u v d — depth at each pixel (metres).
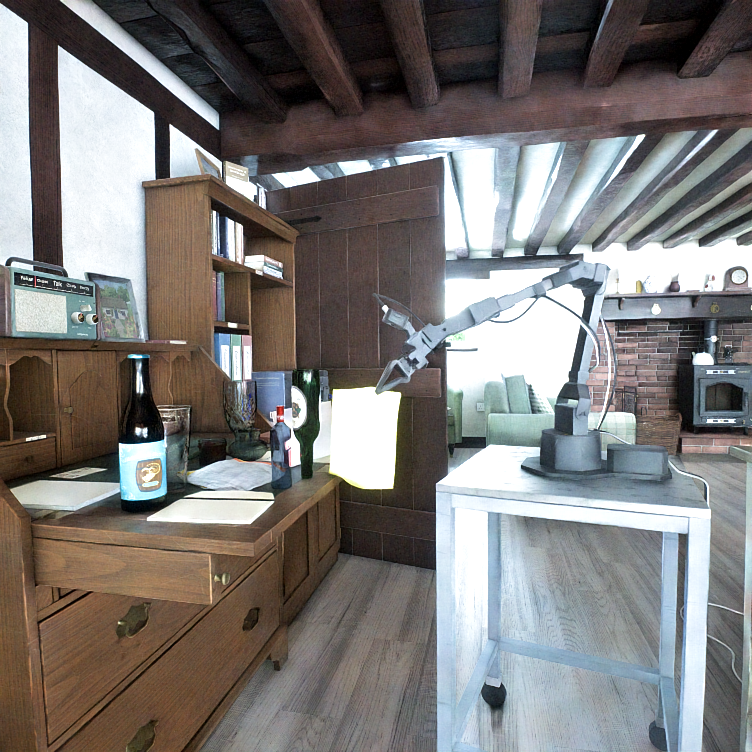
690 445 4.953
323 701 1.458
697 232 4.298
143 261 1.763
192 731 1.140
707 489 0.986
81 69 1.476
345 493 2.535
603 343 5.144
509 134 2.068
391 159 2.730
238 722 1.372
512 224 4.304
